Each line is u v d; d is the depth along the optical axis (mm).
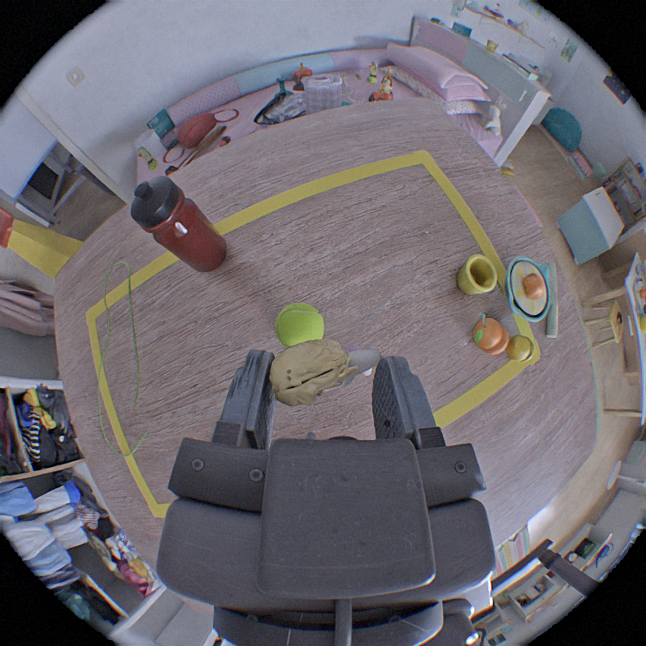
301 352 95
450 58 738
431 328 381
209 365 385
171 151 909
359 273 399
